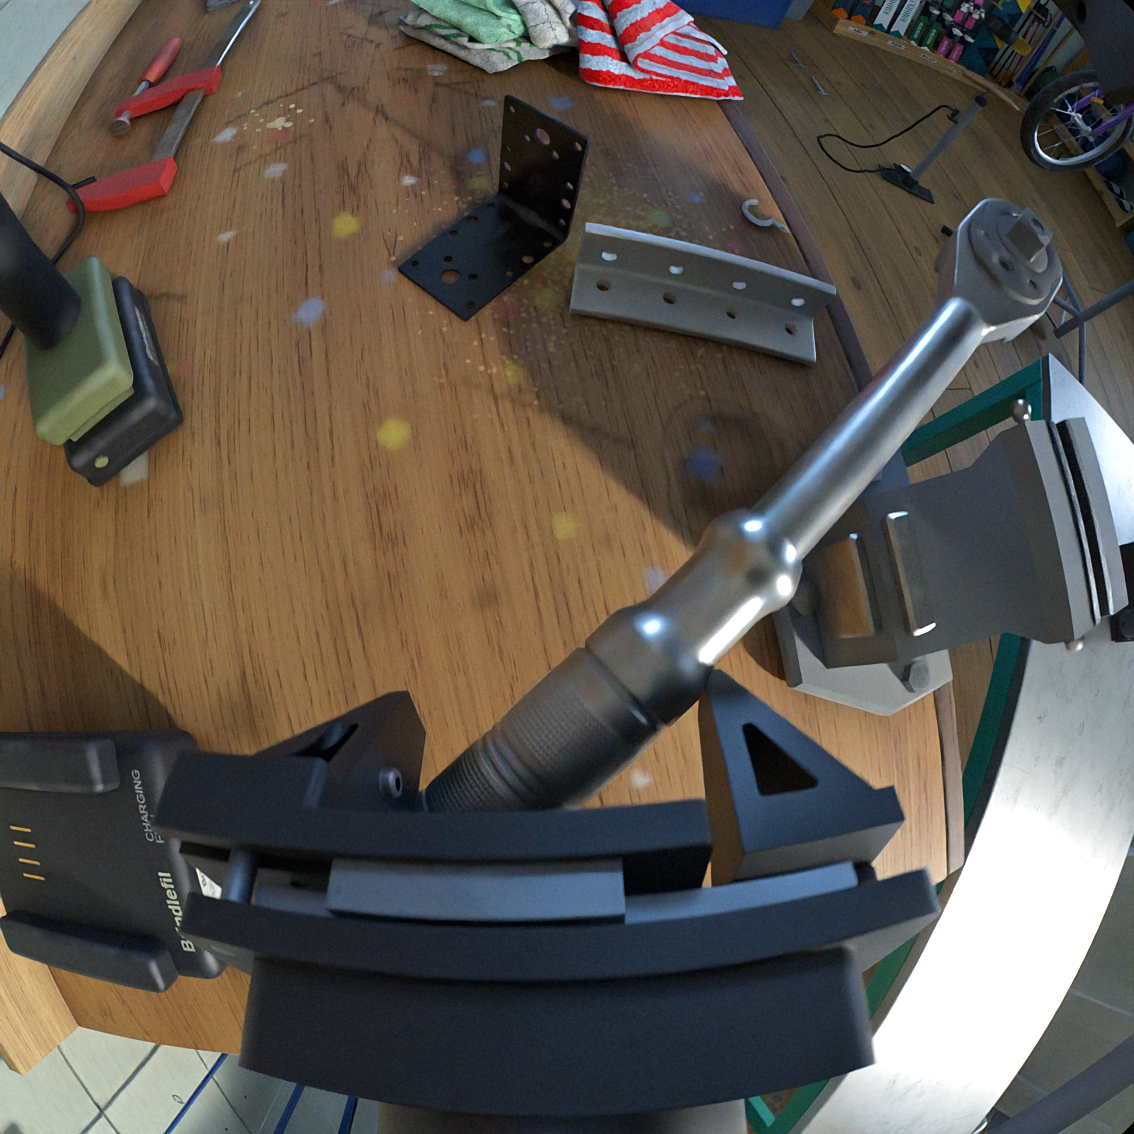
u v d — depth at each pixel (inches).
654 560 12.12
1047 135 80.32
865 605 9.75
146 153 12.25
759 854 3.56
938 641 9.12
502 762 4.61
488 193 13.05
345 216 12.52
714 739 4.54
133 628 10.55
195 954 7.78
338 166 12.75
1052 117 79.33
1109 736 14.91
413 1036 2.09
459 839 2.84
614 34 12.93
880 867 11.72
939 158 65.55
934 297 58.61
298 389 11.76
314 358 11.90
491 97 13.70
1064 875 13.87
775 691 12.03
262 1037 1.99
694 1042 1.98
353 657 11.13
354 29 13.87
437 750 11.07
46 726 9.82
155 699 10.41
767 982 2.16
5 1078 4.34
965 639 8.95
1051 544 8.02
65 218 11.60
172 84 11.93
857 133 62.88
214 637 10.80
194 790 3.09
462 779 4.66
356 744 4.03
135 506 10.92
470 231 12.67
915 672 11.54
